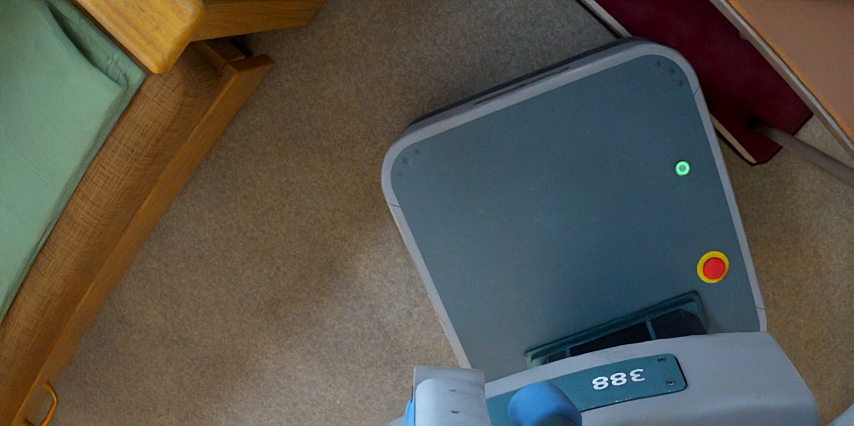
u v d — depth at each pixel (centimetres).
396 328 135.1
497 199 101.1
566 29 118.6
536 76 105.0
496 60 121.0
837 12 47.8
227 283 136.0
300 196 130.2
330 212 130.4
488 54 120.9
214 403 143.7
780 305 127.5
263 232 132.6
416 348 135.9
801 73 49.4
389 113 124.9
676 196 98.7
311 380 139.8
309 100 125.5
